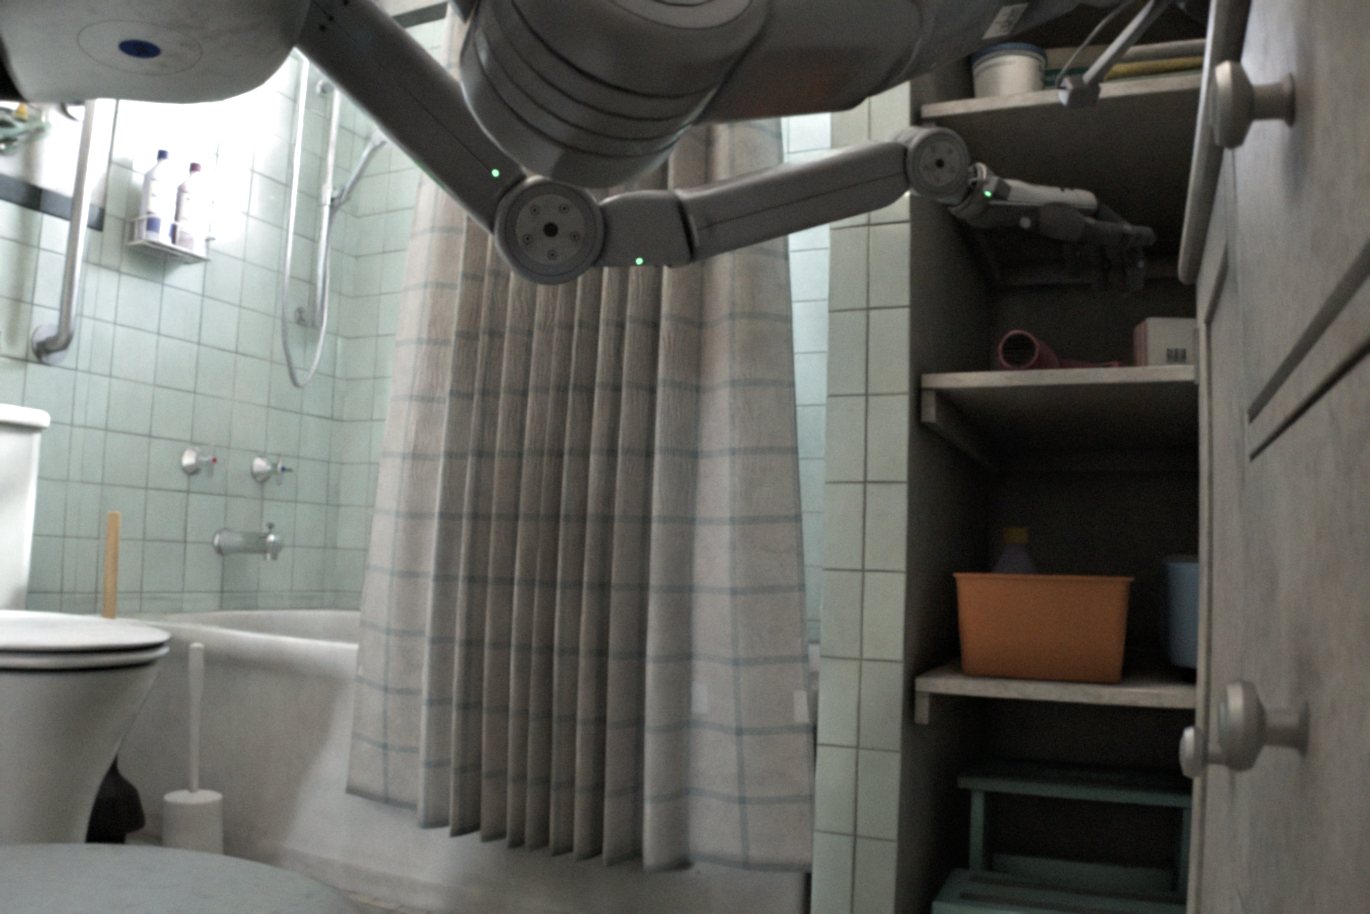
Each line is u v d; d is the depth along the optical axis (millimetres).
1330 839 268
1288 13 327
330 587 2575
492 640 1410
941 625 1476
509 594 1437
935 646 1433
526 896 1451
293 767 1658
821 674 1274
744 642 1295
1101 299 1885
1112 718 1821
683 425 1364
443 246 1572
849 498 1277
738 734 1295
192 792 1576
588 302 1425
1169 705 1133
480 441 1463
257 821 1686
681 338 1368
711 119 481
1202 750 539
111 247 1976
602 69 392
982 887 1305
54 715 1159
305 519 2495
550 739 1394
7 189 1756
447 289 1571
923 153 1093
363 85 968
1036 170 1461
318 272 2450
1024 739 1882
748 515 1309
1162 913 1190
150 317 2070
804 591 1308
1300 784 322
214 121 2209
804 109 509
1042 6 595
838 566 1276
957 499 1602
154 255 2074
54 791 1213
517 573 1391
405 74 973
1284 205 363
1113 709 1821
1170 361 1215
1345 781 254
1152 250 1799
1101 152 1380
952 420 1407
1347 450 264
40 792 1196
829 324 1305
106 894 724
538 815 1368
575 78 400
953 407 1415
